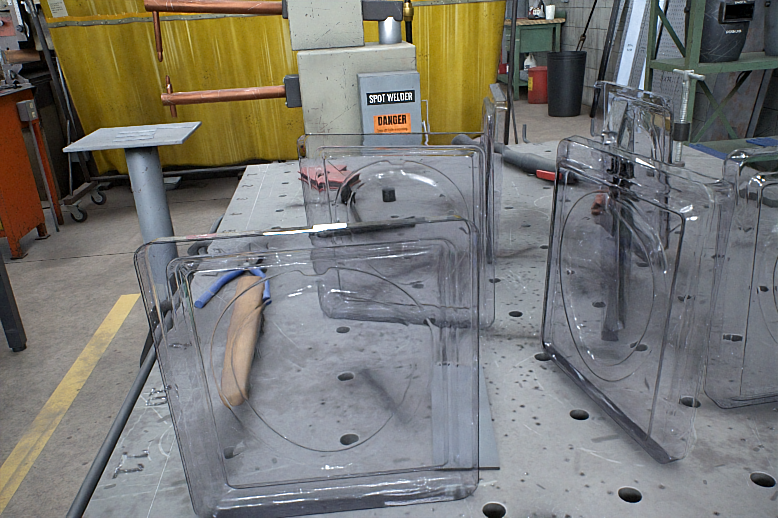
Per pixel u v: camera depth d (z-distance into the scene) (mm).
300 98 2410
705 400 577
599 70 6494
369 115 2184
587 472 500
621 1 6128
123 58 4050
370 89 2154
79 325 2788
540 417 567
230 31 4075
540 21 7661
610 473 497
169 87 2389
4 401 2261
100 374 2393
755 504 460
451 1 4102
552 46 8265
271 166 1535
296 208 1202
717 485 480
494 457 517
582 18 7235
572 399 590
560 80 6591
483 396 597
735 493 471
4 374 2436
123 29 3978
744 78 2932
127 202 4602
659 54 5219
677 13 4995
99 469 640
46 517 1721
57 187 4744
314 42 2327
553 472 502
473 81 4366
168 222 1907
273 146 4478
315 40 2324
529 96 7689
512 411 578
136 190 1847
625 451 520
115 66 4080
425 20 4148
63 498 1785
